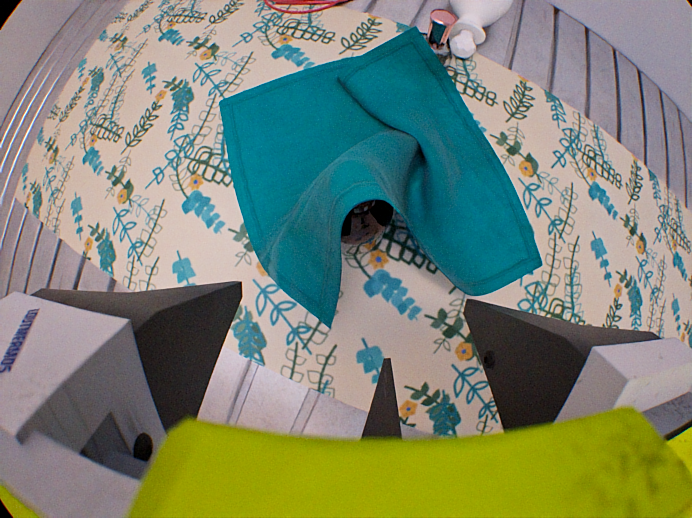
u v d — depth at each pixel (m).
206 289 0.078
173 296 0.063
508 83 0.261
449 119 0.253
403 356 0.239
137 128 0.254
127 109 0.257
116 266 0.243
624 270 0.246
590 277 0.245
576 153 0.255
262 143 0.251
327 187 0.144
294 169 0.249
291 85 0.256
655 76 0.261
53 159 0.253
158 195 0.248
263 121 0.253
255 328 0.240
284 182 0.248
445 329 0.241
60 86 0.264
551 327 0.062
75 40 0.273
